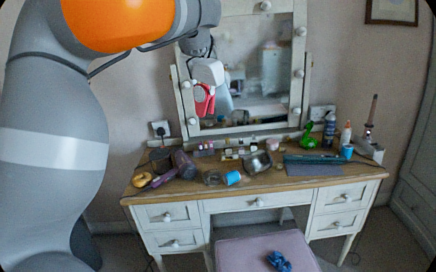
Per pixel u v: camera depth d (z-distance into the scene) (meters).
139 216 0.923
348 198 0.881
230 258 0.905
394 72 1.114
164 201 0.859
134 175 1.015
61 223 0.248
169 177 0.925
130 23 0.239
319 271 0.810
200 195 0.856
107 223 1.578
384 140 1.324
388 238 1.327
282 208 1.476
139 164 1.097
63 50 0.258
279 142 1.163
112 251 1.478
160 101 1.157
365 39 1.031
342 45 1.046
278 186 0.856
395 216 1.476
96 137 0.241
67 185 0.212
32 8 0.222
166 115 1.196
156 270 1.333
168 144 1.239
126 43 0.265
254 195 0.887
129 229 1.600
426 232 1.171
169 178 0.927
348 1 0.946
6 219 0.189
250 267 0.862
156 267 1.353
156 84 1.113
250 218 1.580
